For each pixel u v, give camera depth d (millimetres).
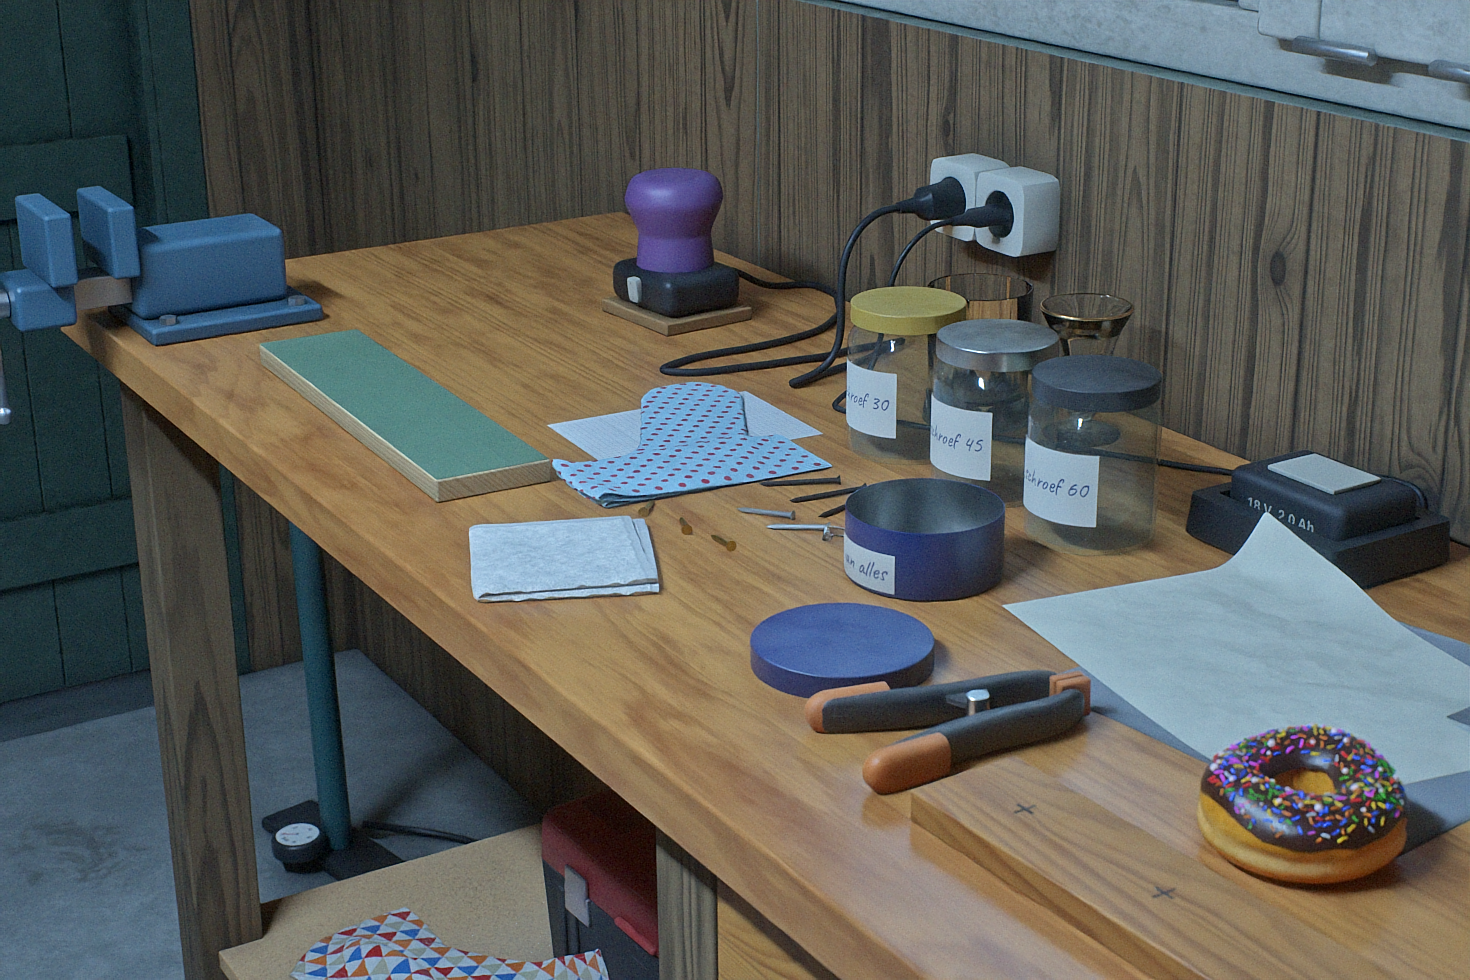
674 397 1819
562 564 1469
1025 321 1616
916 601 1430
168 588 2196
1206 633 1376
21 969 2647
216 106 3138
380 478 1656
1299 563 1437
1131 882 1063
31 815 3004
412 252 2299
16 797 3052
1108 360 1524
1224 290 1674
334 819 2856
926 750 1188
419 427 1709
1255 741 1140
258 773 3113
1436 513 1481
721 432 1735
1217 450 1700
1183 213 1696
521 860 2520
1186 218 1694
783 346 1970
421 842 2926
